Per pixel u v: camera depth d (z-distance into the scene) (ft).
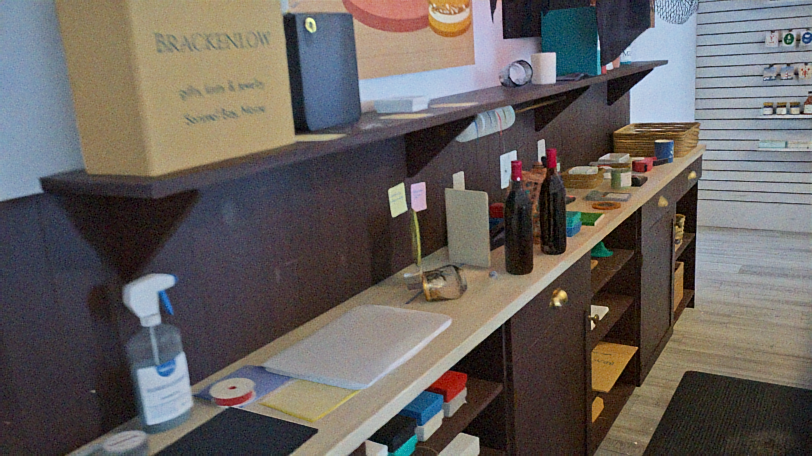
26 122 3.561
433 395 5.284
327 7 5.308
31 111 3.578
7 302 3.525
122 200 3.900
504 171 8.391
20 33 3.505
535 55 7.698
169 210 3.719
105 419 4.045
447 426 5.298
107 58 3.357
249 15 3.858
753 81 16.939
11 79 3.483
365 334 5.087
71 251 3.796
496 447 6.094
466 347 4.980
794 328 11.889
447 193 6.624
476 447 5.656
